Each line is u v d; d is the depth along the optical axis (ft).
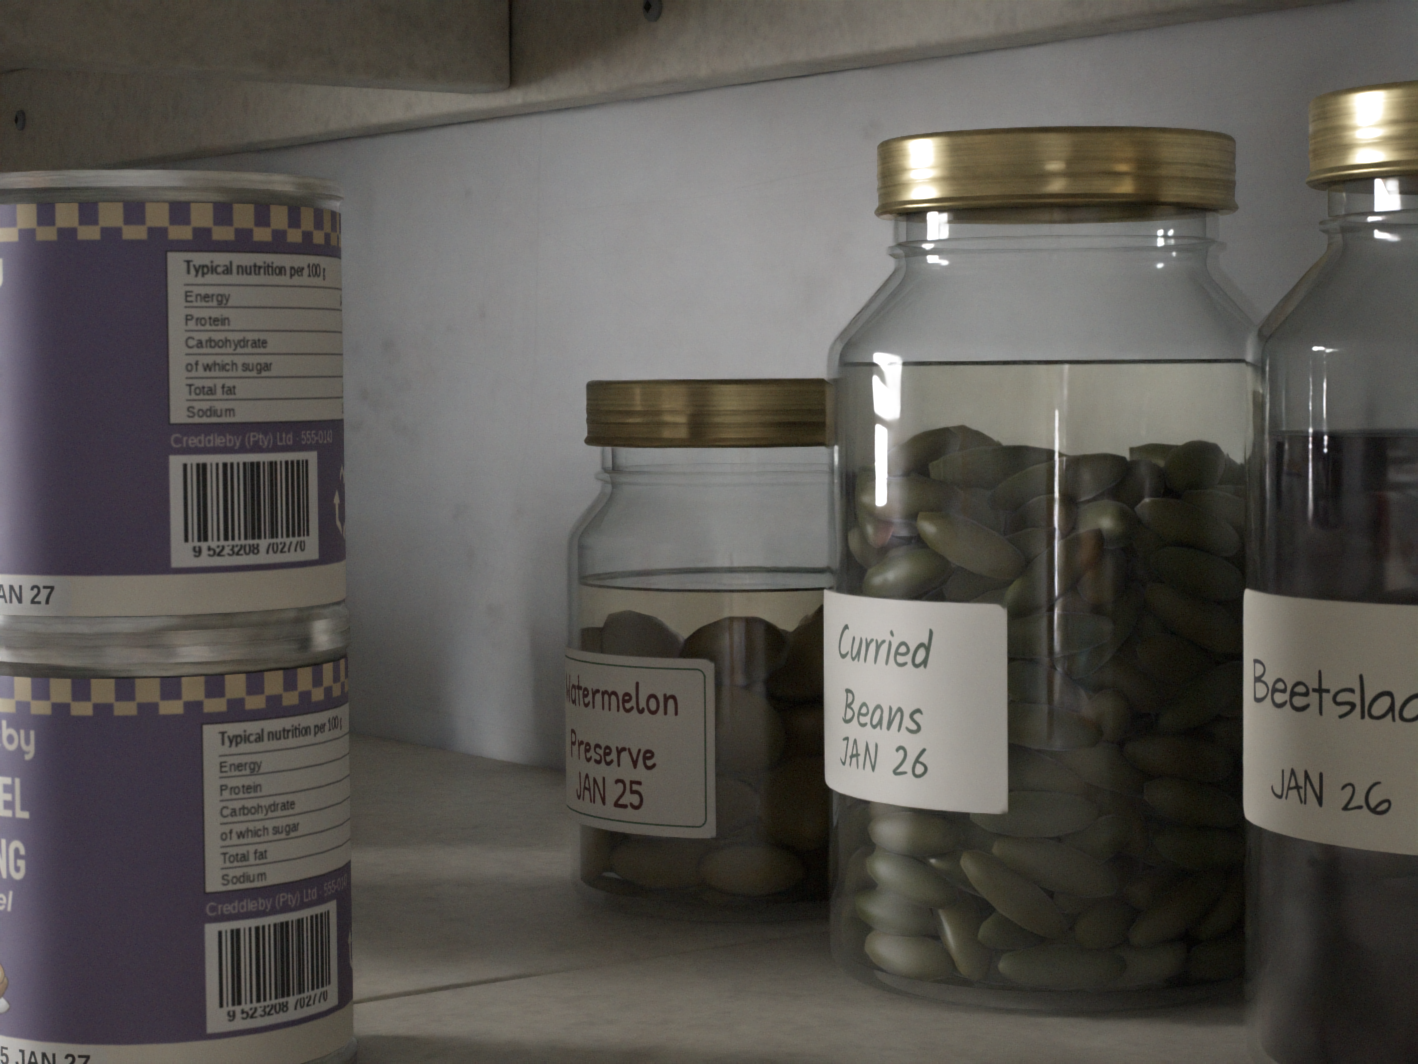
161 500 1.661
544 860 2.552
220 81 3.553
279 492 1.700
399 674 3.408
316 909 1.739
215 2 2.828
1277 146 2.305
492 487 3.234
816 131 2.761
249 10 2.850
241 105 3.512
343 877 1.773
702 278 2.912
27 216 1.658
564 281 3.106
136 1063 1.679
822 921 2.258
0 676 1.690
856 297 2.723
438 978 2.057
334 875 1.759
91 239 1.650
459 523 3.291
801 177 2.781
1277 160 2.305
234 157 3.683
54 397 1.659
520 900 2.359
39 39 2.721
